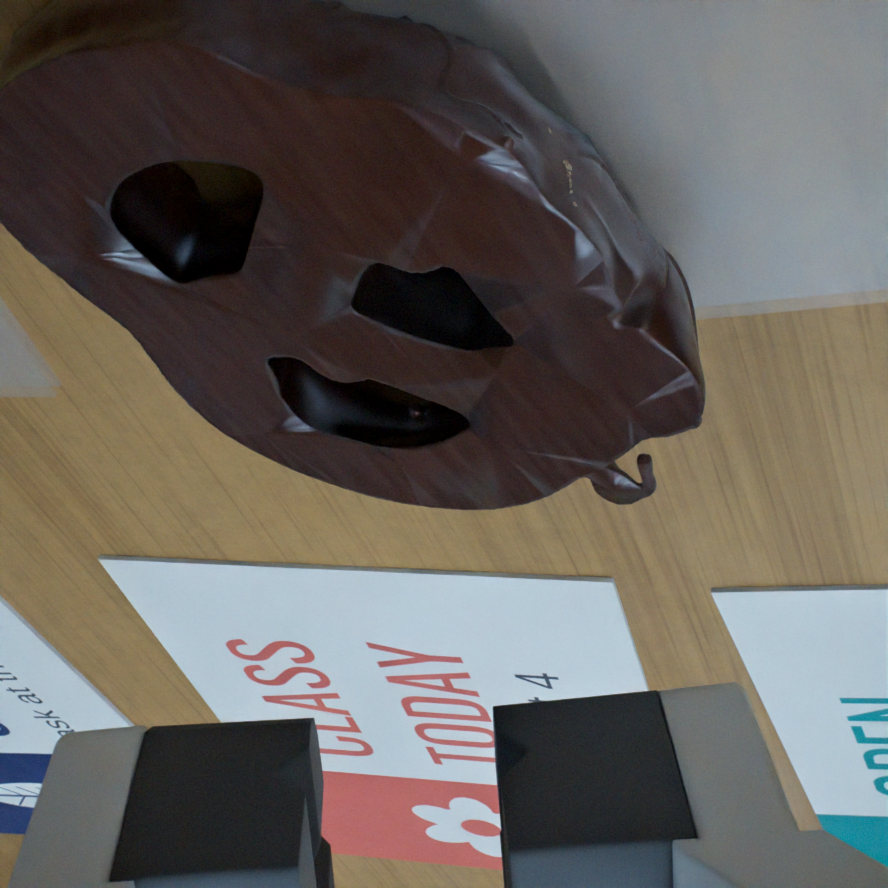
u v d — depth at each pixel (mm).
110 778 94
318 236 206
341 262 209
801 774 349
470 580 310
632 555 294
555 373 217
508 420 230
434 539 302
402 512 297
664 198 221
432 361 223
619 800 89
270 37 185
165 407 284
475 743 367
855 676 311
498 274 202
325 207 200
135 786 93
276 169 196
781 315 235
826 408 250
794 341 239
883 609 291
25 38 198
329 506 300
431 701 354
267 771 94
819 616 296
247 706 374
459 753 373
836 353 239
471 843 415
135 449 297
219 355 237
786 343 240
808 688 318
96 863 87
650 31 198
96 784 94
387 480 255
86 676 380
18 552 338
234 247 221
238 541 317
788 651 309
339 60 184
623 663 324
